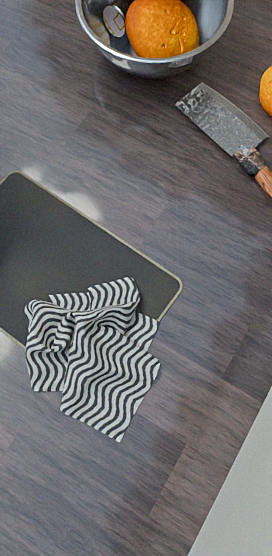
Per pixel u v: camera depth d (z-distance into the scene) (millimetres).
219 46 985
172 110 935
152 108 936
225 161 898
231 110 916
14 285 816
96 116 930
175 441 738
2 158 900
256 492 540
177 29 879
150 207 867
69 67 968
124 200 872
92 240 843
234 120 909
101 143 911
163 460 729
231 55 978
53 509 708
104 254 834
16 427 744
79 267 826
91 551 690
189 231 852
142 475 722
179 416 750
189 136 916
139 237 848
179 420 748
